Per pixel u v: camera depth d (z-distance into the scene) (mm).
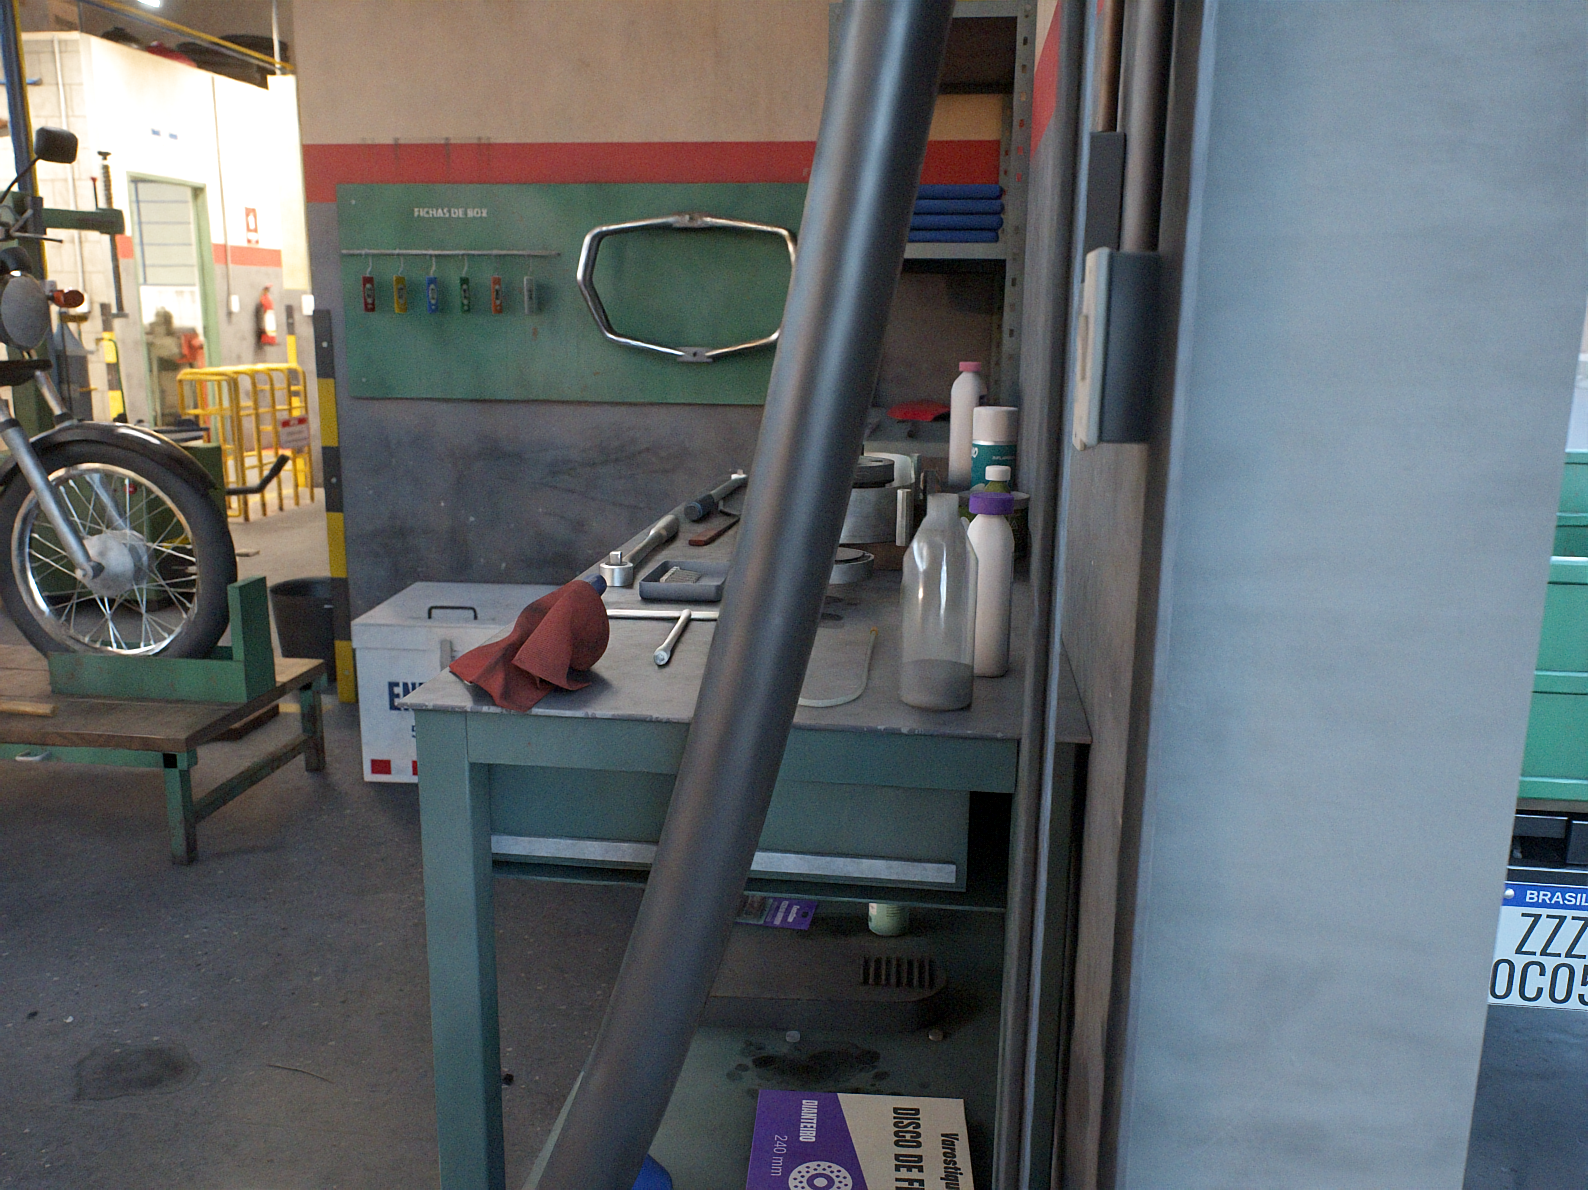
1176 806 754
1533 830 1635
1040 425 747
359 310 3741
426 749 1152
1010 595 1216
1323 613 719
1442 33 650
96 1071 2096
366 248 3699
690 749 989
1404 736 728
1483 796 729
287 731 3761
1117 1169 776
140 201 12529
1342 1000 766
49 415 5364
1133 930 743
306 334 8453
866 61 855
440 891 1181
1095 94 1251
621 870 1237
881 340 915
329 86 3631
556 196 3596
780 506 925
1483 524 698
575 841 1213
